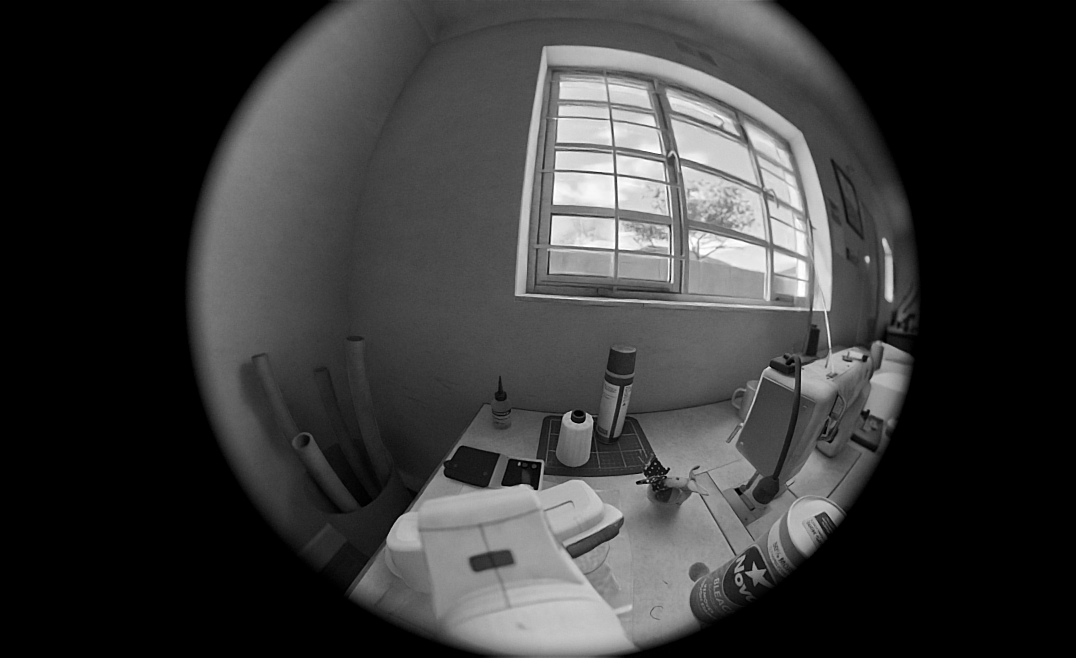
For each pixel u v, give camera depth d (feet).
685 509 0.446
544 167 1.760
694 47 1.044
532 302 1.430
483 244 1.434
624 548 0.332
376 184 1.497
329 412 0.817
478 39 1.303
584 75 1.642
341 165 1.131
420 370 1.540
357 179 1.423
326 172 0.976
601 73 1.622
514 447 0.989
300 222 0.843
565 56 1.425
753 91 1.028
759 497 0.204
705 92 1.429
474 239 1.437
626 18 1.052
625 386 0.996
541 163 1.721
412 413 1.588
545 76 1.617
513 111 1.357
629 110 1.678
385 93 1.214
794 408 0.251
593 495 0.381
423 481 1.673
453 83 1.375
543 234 1.796
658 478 0.511
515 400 1.480
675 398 1.383
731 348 1.322
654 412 1.348
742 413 0.982
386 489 0.766
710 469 0.636
